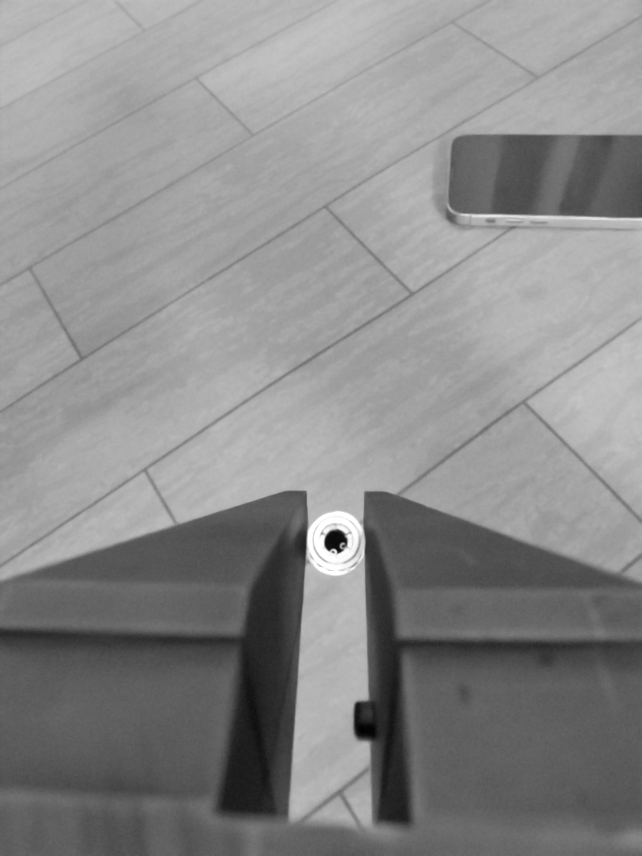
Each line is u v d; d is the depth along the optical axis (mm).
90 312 353
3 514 304
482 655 53
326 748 239
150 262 363
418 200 355
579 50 392
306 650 256
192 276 354
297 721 245
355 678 249
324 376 312
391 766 64
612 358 294
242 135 401
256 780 65
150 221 378
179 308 345
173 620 55
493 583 59
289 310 334
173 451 306
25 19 506
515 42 404
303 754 239
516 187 337
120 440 313
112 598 57
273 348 324
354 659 252
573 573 63
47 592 58
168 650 55
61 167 413
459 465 282
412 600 56
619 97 369
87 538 292
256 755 65
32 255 380
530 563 67
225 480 295
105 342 342
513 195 335
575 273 318
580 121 364
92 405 325
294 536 110
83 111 437
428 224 346
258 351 325
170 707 51
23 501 306
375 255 342
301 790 234
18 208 402
